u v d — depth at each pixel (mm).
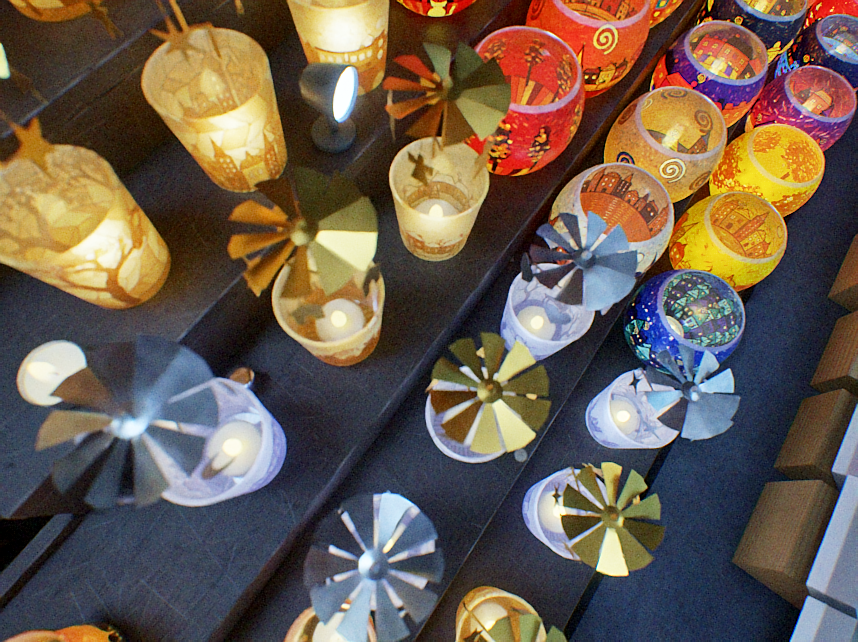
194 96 318
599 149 554
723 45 537
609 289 321
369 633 340
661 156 446
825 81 608
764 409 562
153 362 214
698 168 450
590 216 334
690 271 502
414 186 398
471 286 406
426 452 429
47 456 276
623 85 492
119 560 324
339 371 376
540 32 388
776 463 538
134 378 210
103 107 302
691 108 495
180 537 331
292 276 233
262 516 338
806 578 431
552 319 349
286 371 374
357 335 305
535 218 471
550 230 333
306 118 368
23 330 301
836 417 504
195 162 350
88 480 311
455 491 419
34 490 271
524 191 441
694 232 516
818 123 566
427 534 264
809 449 503
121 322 306
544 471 499
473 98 275
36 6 281
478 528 409
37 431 281
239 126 280
